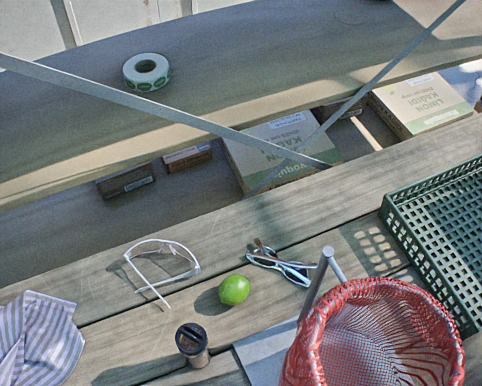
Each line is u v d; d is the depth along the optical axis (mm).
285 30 912
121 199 1139
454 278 767
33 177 681
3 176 682
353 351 672
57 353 682
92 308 739
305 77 821
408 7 988
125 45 882
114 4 1917
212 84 807
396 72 836
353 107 1283
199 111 765
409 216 847
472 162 868
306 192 886
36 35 1857
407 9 982
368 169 921
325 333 682
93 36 2001
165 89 799
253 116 758
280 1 983
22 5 1712
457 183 902
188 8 2107
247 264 795
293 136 1189
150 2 1991
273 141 1178
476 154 951
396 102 1275
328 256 502
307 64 844
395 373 640
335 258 800
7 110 774
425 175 913
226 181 1174
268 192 885
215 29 912
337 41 892
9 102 787
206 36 897
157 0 1999
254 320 732
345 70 835
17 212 1112
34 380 657
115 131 738
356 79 820
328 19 941
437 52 883
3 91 807
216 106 772
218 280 775
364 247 813
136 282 770
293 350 476
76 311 735
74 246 1056
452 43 907
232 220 847
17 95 798
